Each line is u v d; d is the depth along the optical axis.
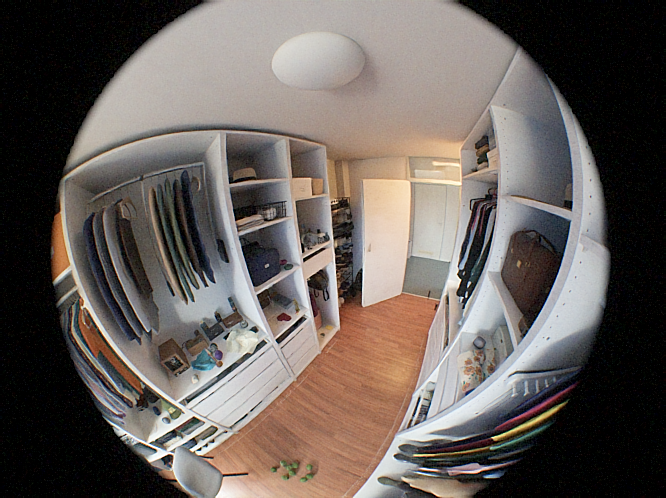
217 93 0.311
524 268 0.262
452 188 3.055
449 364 0.639
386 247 2.330
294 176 1.658
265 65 0.255
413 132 0.995
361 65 0.272
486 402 0.200
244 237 1.409
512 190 0.336
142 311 0.375
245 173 0.897
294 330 1.400
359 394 1.270
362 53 0.221
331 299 2.044
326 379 1.488
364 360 1.690
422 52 0.164
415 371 1.393
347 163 2.541
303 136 1.138
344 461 0.560
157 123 0.249
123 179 0.335
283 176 1.091
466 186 1.088
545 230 0.250
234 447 0.541
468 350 0.537
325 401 1.222
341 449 0.690
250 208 1.194
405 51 0.186
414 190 3.655
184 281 0.599
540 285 0.174
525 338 0.144
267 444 0.685
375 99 0.567
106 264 0.203
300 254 1.312
